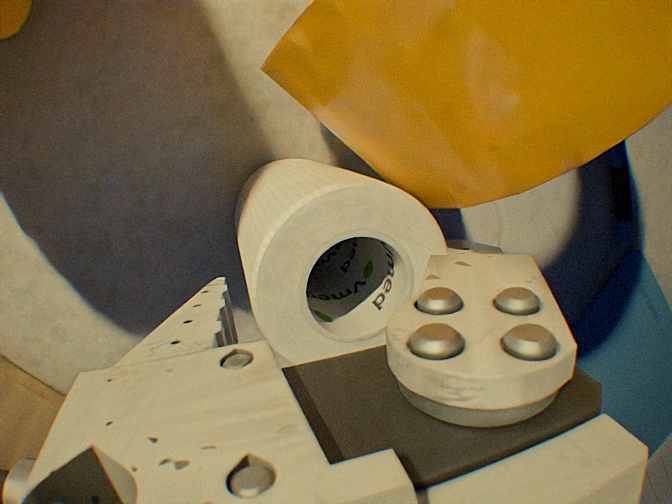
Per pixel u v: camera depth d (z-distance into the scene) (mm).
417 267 89
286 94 142
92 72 122
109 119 129
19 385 136
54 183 130
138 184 138
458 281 59
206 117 137
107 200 137
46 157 126
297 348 87
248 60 135
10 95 116
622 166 179
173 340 75
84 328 147
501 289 54
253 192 122
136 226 142
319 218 80
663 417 280
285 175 111
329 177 88
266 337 85
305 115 146
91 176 133
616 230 202
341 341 90
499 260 65
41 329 142
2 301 135
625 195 185
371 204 82
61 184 130
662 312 233
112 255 143
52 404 142
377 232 84
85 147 129
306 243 81
